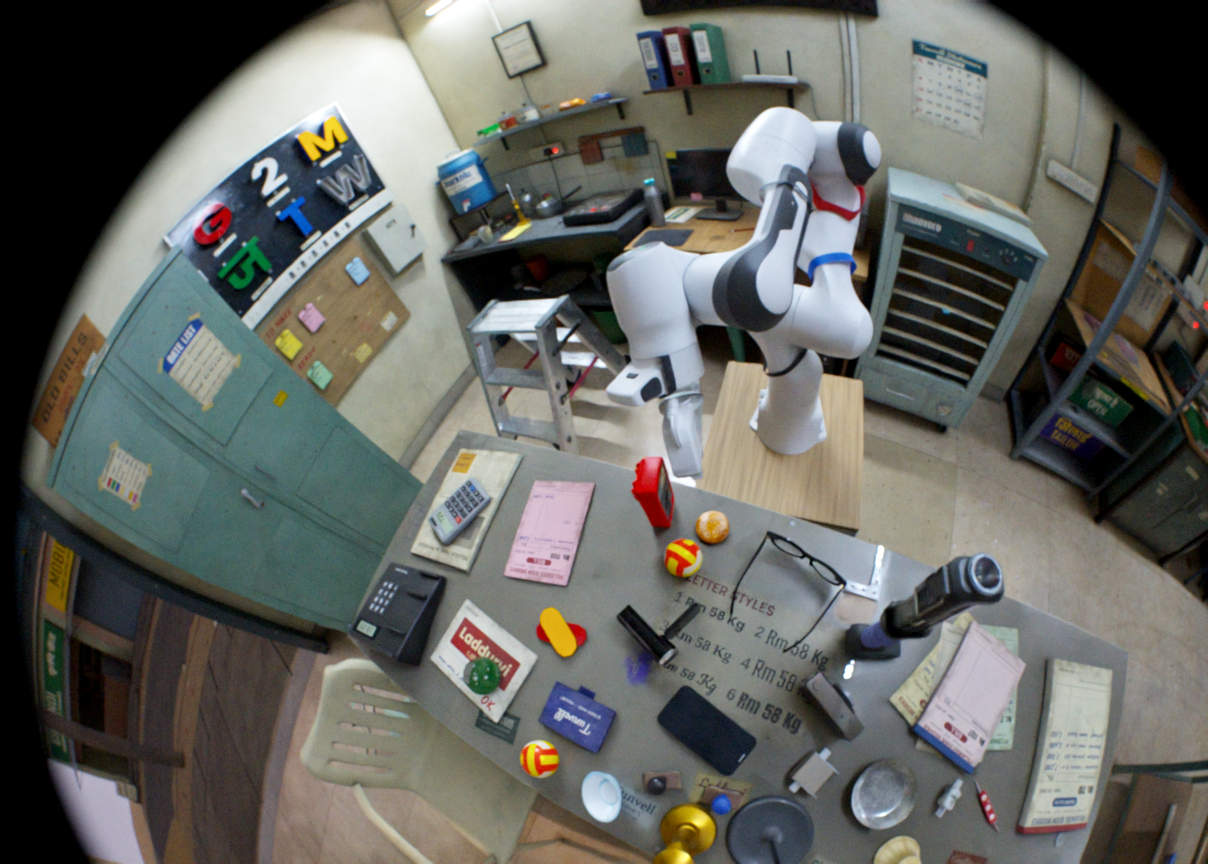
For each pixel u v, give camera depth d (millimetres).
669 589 663
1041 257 573
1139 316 555
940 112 506
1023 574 1262
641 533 712
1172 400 565
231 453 829
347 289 1281
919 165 800
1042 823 345
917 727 484
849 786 491
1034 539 1297
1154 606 947
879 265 1062
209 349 582
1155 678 824
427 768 1031
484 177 1363
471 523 787
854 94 624
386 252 1316
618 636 650
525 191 1531
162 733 2133
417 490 1791
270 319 985
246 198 467
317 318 1205
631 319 395
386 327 1610
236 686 1928
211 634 2291
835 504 791
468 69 720
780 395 718
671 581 668
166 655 2619
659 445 1833
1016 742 439
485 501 784
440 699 665
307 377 1310
